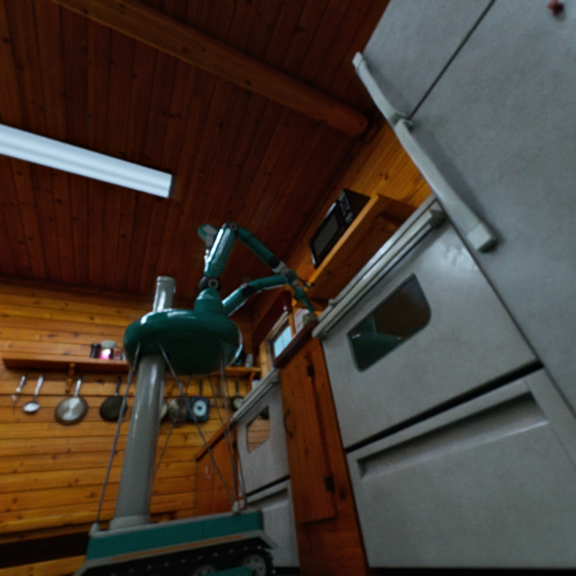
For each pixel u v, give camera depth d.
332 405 1.259
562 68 0.633
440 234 0.933
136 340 1.317
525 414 0.689
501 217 0.692
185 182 2.857
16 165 2.526
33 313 3.331
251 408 2.046
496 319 0.744
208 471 2.727
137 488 1.088
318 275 2.286
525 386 0.670
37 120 2.297
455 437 0.822
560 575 0.647
